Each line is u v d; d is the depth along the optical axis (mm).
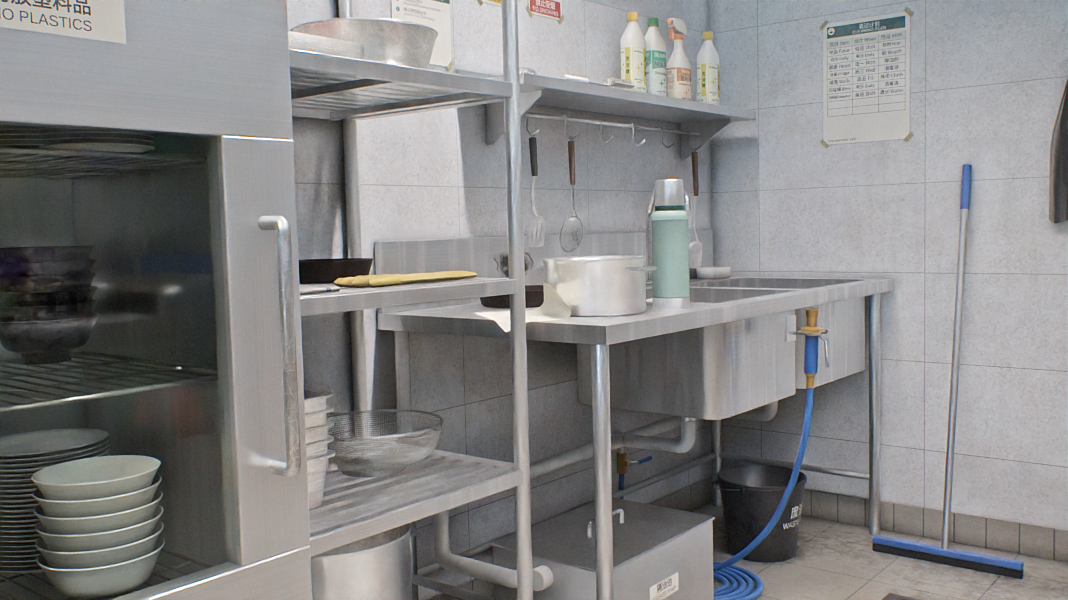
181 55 1266
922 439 3286
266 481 1384
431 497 1859
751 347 2621
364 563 1847
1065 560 3026
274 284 1386
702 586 2506
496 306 2484
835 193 3416
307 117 2233
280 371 1398
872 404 3295
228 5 1318
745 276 3659
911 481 3319
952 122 3153
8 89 1101
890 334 3329
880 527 3391
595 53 3119
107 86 1190
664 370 2586
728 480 3277
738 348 2563
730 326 2526
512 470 2055
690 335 2528
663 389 2592
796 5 3458
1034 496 3077
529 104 2615
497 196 2769
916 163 3234
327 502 1817
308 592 1447
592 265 2168
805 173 3481
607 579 2064
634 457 3356
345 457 2106
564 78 2740
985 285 3124
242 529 1356
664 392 2591
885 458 3370
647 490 3426
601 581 2066
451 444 2649
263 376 1376
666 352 2578
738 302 2479
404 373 2421
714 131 3449
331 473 2035
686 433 2826
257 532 1375
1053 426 3028
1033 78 2994
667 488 3531
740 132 3630
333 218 2315
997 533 3147
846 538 3306
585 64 3079
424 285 1837
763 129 3571
